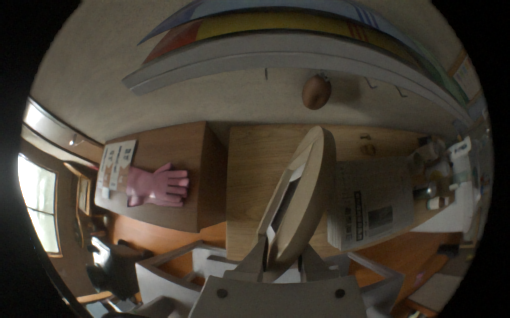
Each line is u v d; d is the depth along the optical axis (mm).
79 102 183
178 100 309
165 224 324
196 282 964
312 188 111
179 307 332
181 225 321
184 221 324
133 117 341
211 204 435
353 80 236
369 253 888
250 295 58
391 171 273
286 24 57
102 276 428
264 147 413
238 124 438
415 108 251
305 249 110
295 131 419
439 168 235
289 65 69
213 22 60
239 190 385
